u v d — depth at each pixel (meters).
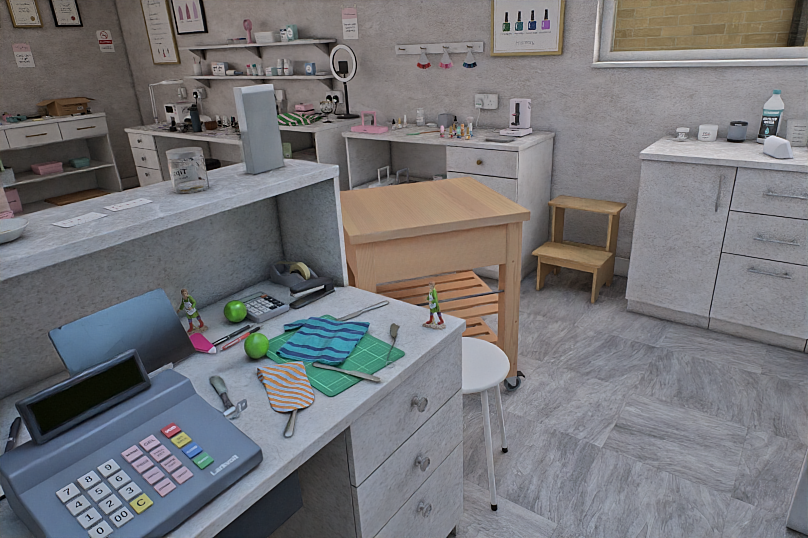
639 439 2.030
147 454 0.877
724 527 1.658
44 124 4.900
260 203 1.600
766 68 2.603
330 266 1.596
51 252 0.936
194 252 1.455
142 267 1.346
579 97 3.172
